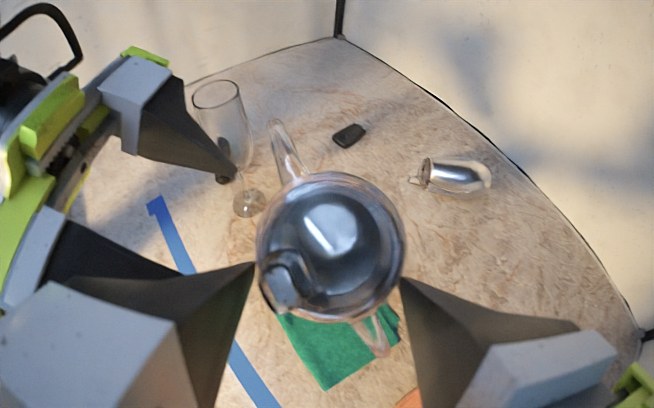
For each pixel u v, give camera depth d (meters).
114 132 0.114
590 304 0.369
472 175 0.407
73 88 0.071
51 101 0.063
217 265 0.375
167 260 0.371
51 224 0.060
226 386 0.293
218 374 0.062
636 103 0.230
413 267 0.396
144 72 0.112
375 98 0.600
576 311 0.363
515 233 0.440
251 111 0.548
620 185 0.327
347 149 0.507
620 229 0.355
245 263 0.097
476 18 0.423
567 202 0.457
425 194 0.467
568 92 0.349
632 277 0.342
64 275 0.059
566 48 0.305
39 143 0.059
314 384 0.305
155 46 0.461
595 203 0.395
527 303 0.372
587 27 0.244
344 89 0.610
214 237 0.397
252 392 0.293
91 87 0.090
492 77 0.475
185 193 0.433
